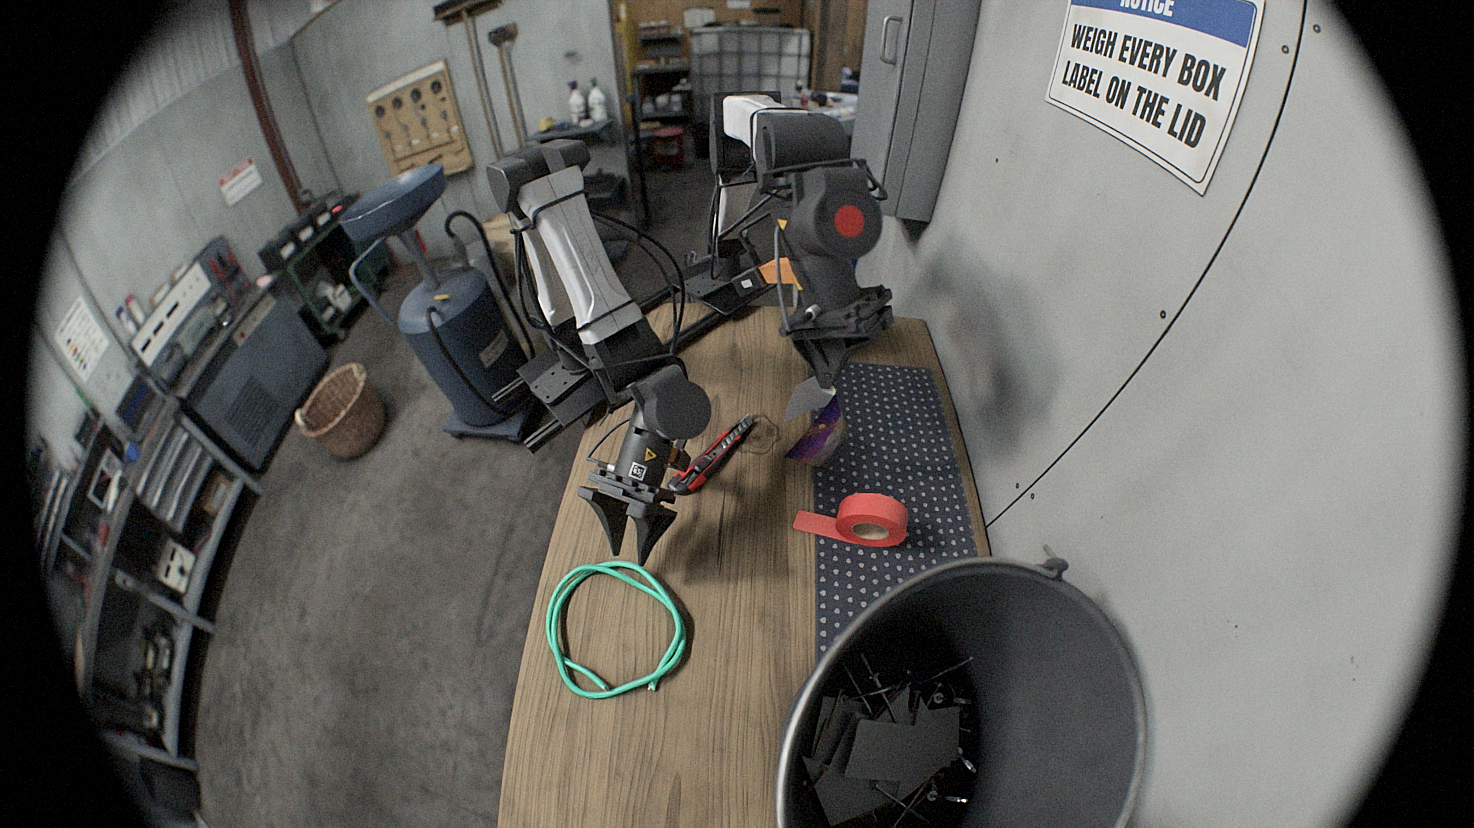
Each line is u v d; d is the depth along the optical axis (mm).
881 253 1208
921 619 364
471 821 771
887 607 250
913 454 640
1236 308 163
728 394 714
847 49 4335
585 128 1873
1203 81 121
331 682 943
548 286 509
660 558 537
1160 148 201
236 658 815
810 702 214
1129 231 273
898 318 853
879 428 671
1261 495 141
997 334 561
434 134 1930
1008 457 523
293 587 1142
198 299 975
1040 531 431
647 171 3720
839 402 703
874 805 323
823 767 347
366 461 1604
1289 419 119
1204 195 170
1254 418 152
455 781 850
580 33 1586
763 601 504
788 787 182
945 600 315
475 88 1755
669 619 487
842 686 429
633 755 381
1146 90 190
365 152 1916
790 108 338
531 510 1505
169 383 756
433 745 912
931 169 706
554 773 356
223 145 807
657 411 378
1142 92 196
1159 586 231
